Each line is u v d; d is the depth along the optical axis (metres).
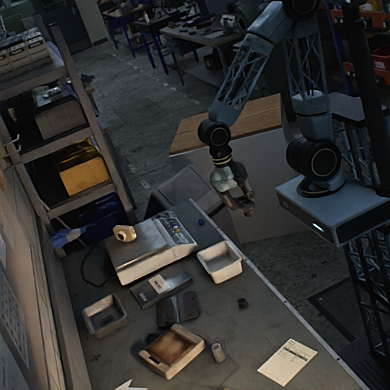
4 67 2.674
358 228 1.683
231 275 2.107
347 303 3.106
